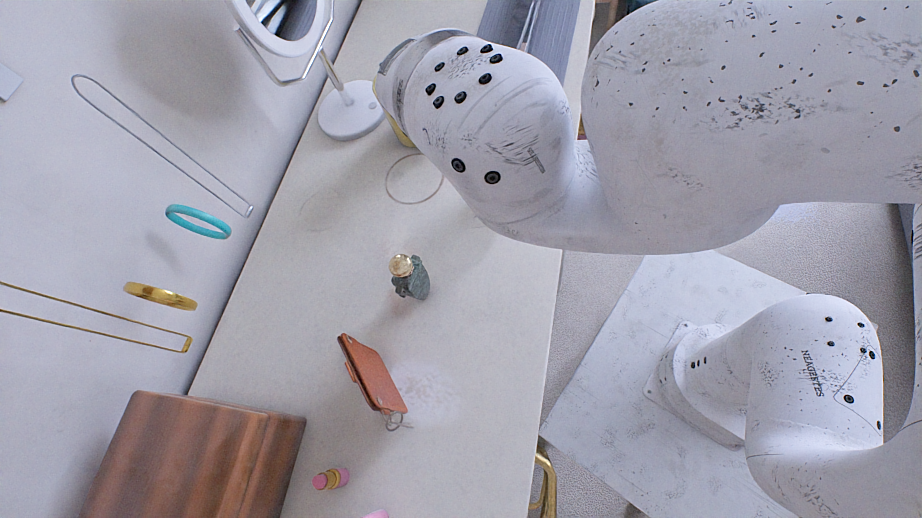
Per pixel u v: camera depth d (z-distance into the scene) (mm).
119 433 392
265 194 614
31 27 332
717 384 435
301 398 475
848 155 121
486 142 184
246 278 560
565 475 1043
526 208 227
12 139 330
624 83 145
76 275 386
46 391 374
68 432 396
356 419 452
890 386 986
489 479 403
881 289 1076
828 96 116
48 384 375
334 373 479
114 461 381
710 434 519
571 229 227
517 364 443
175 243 482
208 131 506
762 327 343
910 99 107
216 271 545
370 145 617
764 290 582
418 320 486
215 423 377
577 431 555
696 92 132
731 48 126
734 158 137
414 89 222
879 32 108
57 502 394
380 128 627
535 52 625
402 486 416
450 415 435
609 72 150
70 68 361
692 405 476
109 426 434
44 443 378
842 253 1131
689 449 522
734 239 184
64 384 388
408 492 412
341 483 411
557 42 625
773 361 317
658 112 140
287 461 430
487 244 510
